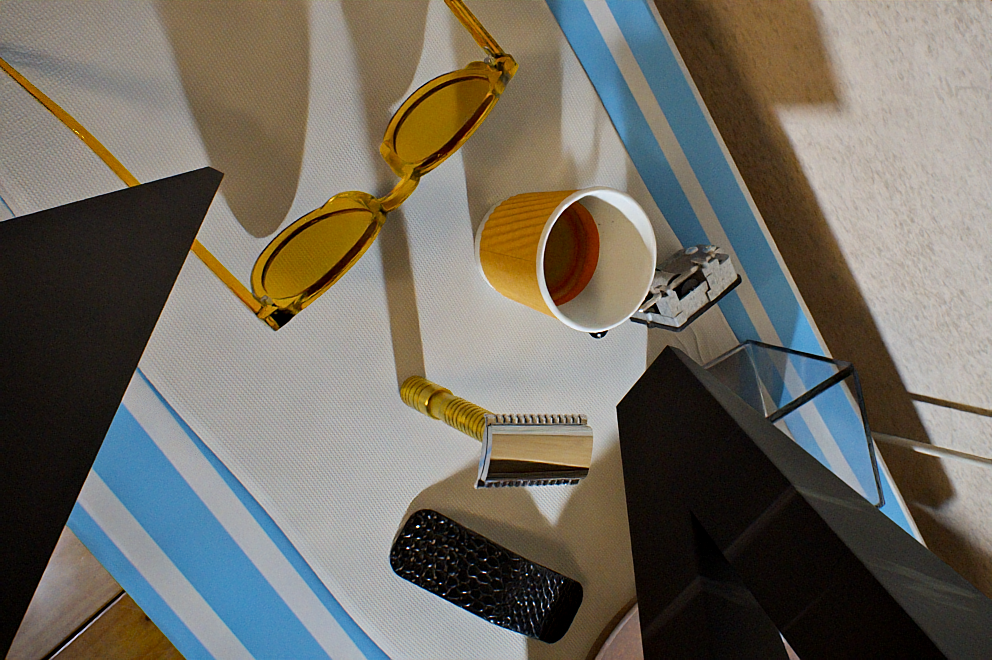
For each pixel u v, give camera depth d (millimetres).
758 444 102
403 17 503
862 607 86
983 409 733
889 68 608
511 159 539
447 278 522
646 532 112
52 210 76
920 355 746
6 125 414
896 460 848
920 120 615
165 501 456
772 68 675
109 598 1299
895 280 716
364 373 501
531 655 559
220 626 471
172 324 451
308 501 488
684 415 113
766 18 652
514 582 527
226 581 471
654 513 112
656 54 587
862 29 604
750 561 98
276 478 479
